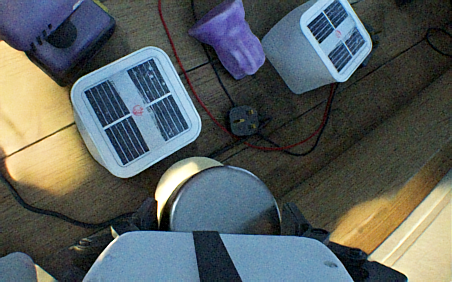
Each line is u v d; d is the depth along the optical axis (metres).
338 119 0.601
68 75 0.392
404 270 0.307
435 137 0.455
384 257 0.344
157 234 0.136
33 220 0.405
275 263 0.106
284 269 0.102
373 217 0.358
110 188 0.446
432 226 0.346
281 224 0.201
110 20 0.409
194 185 0.192
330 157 0.588
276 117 0.549
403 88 0.683
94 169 0.440
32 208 0.400
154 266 0.103
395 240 0.361
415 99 0.673
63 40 0.333
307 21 0.451
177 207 0.185
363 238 0.350
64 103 0.430
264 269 0.101
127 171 0.347
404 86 0.685
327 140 0.588
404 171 0.413
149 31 0.479
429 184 0.403
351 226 0.359
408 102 0.678
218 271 0.091
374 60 0.651
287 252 0.117
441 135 0.451
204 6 0.514
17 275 0.337
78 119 0.342
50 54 0.359
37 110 0.417
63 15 0.245
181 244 0.123
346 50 0.474
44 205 0.412
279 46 0.504
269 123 0.543
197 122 0.379
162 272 0.098
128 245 0.122
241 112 0.490
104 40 0.428
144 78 0.361
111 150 0.344
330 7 0.469
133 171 0.350
